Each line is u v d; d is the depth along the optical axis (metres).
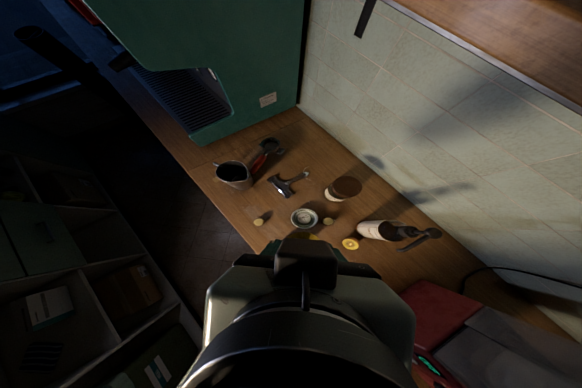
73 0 0.237
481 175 0.331
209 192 0.549
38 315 0.674
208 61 0.334
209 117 0.525
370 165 0.570
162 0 0.235
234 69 0.375
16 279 0.635
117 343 0.739
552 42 0.091
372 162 0.551
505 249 0.409
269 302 0.055
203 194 1.473
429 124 0.336
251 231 0.515
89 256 1.219
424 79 0.290
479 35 0.107
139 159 1.564
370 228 0.423
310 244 0.090
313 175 0.570
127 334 0.900
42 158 1.109
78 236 1.258
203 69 0.468
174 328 1.046
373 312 0.059
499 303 0.466
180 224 1.397
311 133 0.618
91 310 0.773
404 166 0.462
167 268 1.300
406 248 0.274
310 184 0.561
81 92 1.300
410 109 0.343
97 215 1.233
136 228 1.382
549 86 0.102
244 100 0.469
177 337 1.014
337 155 0.593
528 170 0.273
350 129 0.518
